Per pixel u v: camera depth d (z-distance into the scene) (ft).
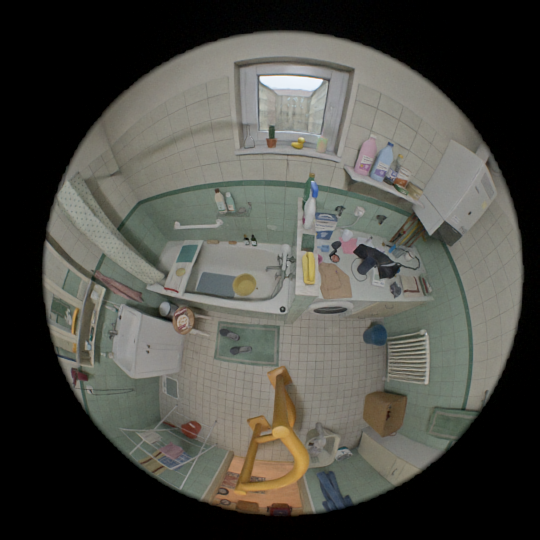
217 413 3.257
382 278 2.790
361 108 0.966
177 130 1.276
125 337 2.178
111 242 1.512
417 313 3.372
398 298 2.737
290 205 3.235
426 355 2.259
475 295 1.122
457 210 1.091
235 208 3.192
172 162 1.927
